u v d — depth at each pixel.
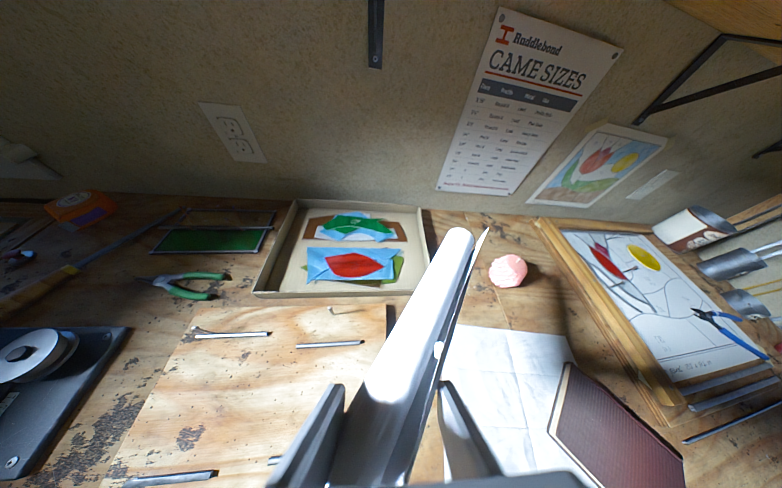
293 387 0.243
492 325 0.359
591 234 0.568
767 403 0.338
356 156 0.401
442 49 0.270
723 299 0.487
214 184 0.427
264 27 0.237
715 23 0.239
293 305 0.325
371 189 0.480
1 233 0.326
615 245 0.559
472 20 0.247
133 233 0.348
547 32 0.257
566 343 0.358
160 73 0.262
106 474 0.173
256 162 0.389
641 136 0.403
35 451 0.176
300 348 0.271
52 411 0.195
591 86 0.317
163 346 0.259
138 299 0.290
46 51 0.227
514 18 0.244
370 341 0.293
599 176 0.495
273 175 0.422
